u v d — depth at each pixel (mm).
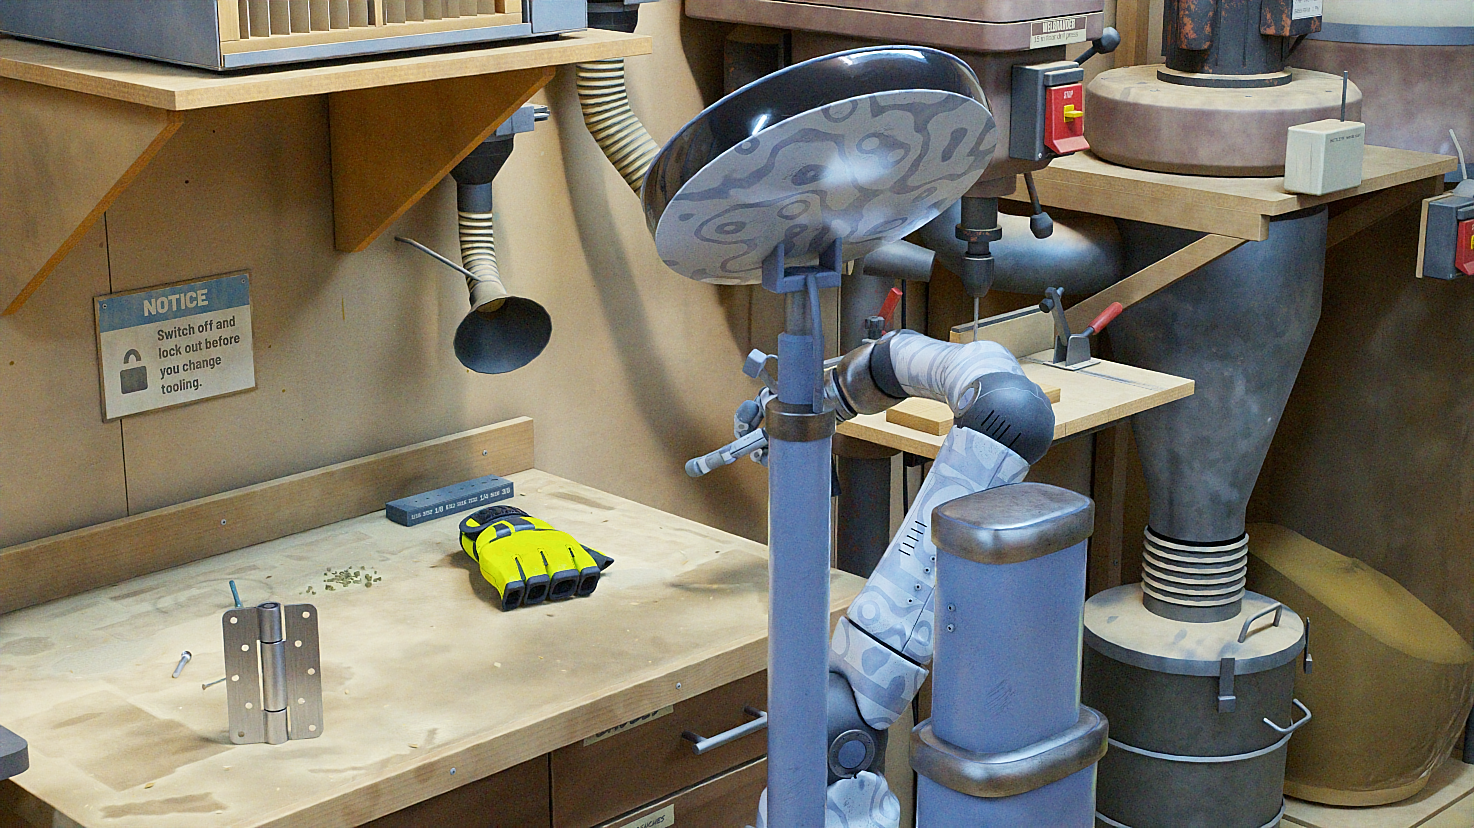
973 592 1886
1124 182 3318
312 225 2787
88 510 2646
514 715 2299
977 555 1871
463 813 2303
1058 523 1890
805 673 1915
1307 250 3412
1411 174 3399
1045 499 1934
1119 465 4036
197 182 2661
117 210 2595
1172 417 3504
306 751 2216
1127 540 4193
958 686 1919
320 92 2153
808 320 1843
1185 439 3514
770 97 1668
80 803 2106
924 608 2127
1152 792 3633
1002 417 2143
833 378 2516
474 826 2317
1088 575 4126
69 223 2330
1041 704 1934
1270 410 3508
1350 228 3620
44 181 2349
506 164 2982
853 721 2114
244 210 2714
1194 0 3316
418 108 2637
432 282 2935
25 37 2395
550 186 3043
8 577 2561
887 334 2499
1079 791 1971
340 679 2388
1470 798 4081
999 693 1905
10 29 2368
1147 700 3594
